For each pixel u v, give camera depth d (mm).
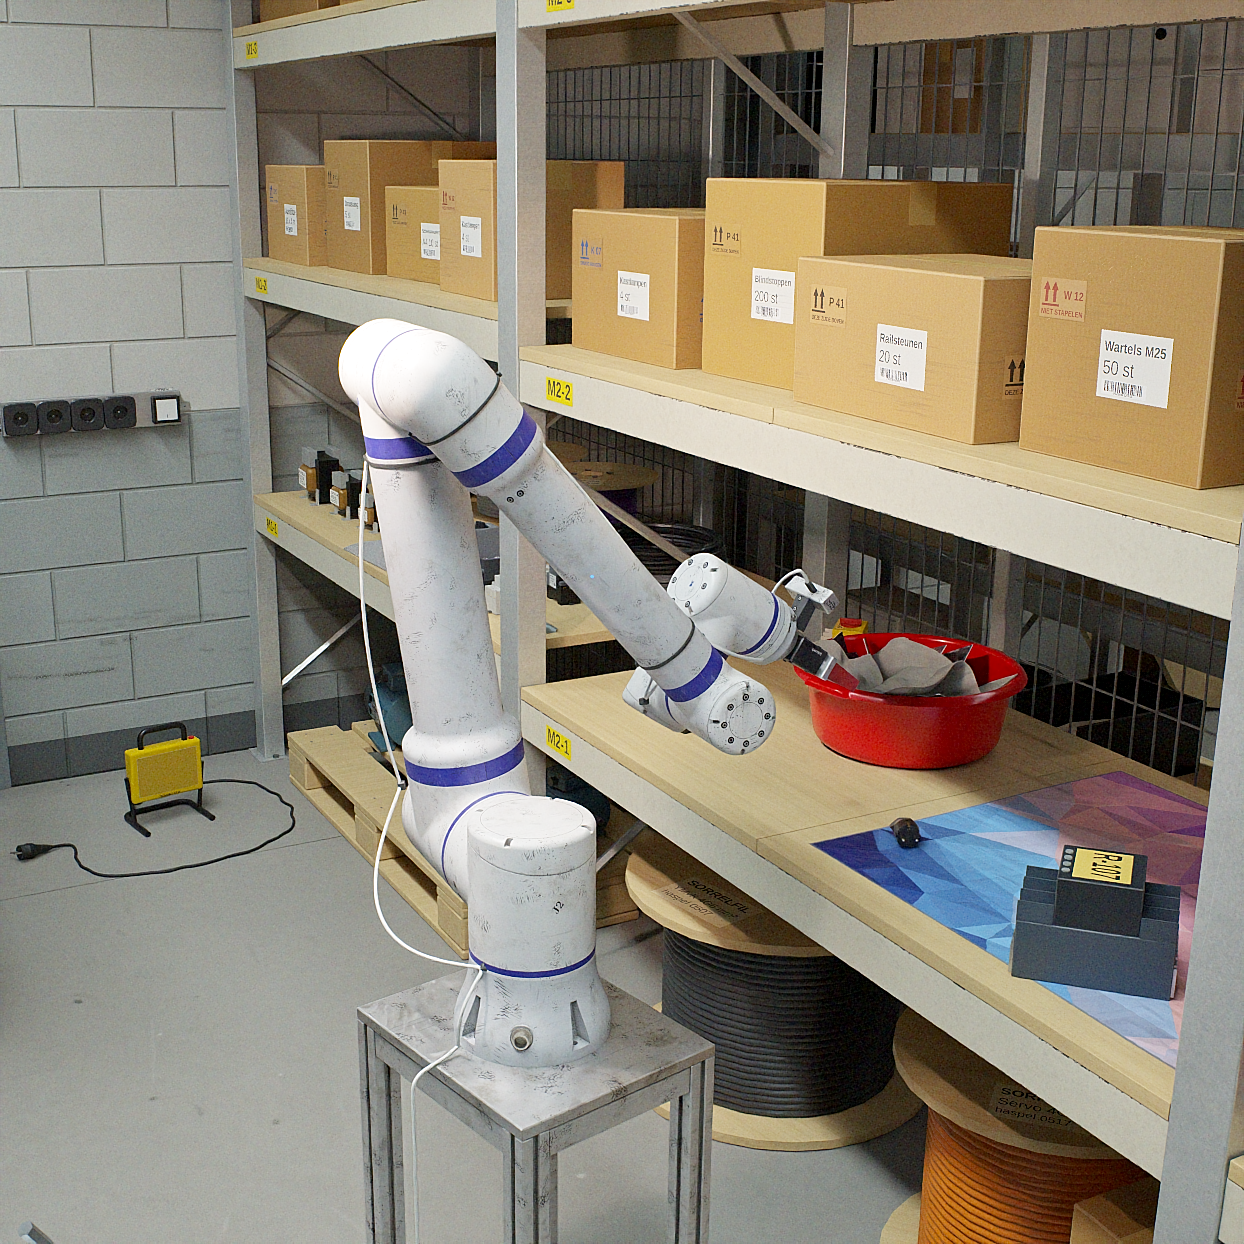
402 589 2036
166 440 4487
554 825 1986
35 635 4445
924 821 2506
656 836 3238
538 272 2925
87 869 3994
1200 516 1625
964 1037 2061
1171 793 2625
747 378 2515
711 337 2584
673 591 2245
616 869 3720
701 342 2657
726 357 2556
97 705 4577
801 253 2360
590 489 3122
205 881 3953
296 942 3654
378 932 3707
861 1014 2951
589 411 2737
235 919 3759
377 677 4527
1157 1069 1825
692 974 2978
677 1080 2017
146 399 4409
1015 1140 2256
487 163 3081
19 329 4231
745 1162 2871
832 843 2423
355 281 3626
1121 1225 2064
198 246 4399
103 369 4359
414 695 2093
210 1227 2675
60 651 4489
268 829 4261
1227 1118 1683
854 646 2975
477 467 1870
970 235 2450
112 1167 2829
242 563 4679
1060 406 1897
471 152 3819
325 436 4705
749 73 3065
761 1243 2655
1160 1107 1772
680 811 2633
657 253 2646
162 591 4586
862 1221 2712
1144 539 1696
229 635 4714
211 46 4286
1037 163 2883
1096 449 1855
